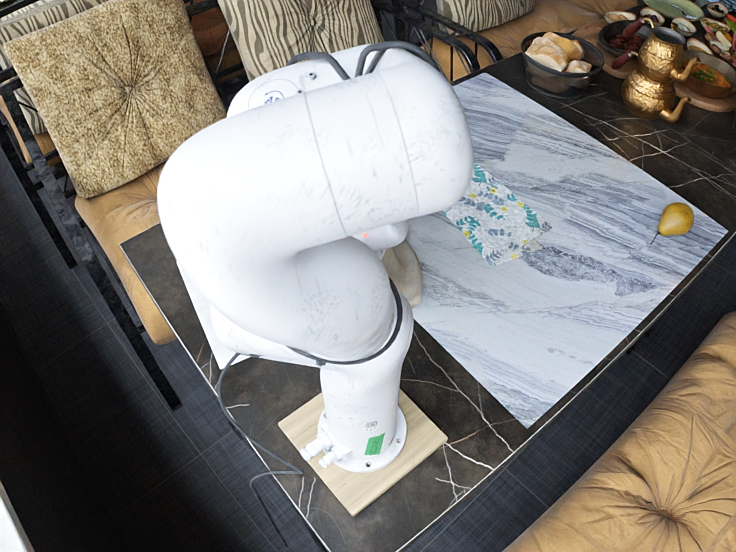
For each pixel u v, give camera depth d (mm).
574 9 2211
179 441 1568
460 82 1384
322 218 290
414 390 852
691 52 1418
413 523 726
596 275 988
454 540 1390
